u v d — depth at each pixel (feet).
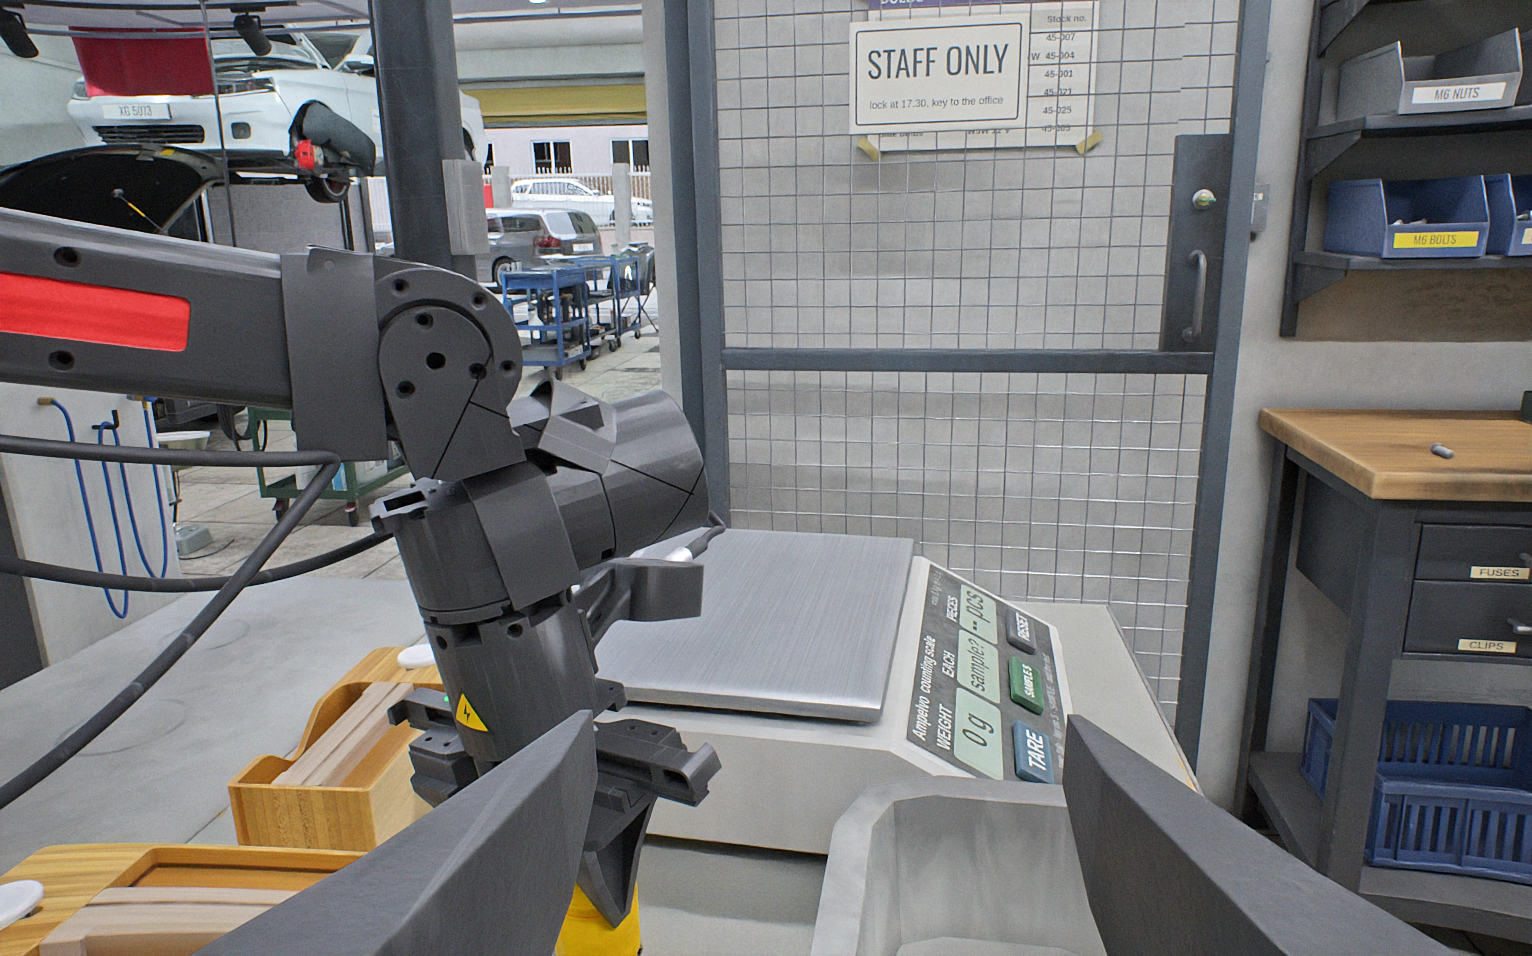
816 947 1.127
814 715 1.580
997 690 1.883
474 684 1.184
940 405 6.466
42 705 2.274
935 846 1.430
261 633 2.647
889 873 1.399
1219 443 5.541
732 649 1.762
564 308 26.719
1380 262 5.084
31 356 0.910
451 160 2.698
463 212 2.730
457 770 1.312
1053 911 1.420
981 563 6.700
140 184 18.232
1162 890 0.299
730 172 6.281
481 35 38.199
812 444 6.654
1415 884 5.344
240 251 1.001
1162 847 0.298
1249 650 6.593
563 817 0.355
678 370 6.655
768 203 6.296
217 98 12.224
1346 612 5.459
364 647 2.551
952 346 6.360
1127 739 2.043
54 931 1.241
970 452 6.518
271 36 26.046
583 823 0.384
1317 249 5.919
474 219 2.796
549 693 1.210
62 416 8.471
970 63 5.334
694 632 1.837
